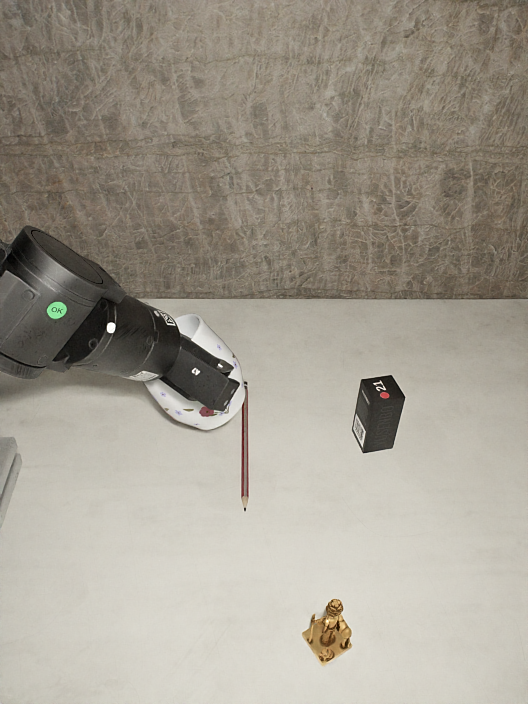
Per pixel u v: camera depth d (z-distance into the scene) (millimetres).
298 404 717
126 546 563
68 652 488
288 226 812
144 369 440
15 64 671
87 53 668
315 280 868
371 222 815
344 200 793
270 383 743
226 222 804
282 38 669
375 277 870
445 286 887
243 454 645
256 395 726
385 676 482
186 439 668
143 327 418
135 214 790
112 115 710
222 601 525
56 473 625
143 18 649
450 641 506
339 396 730
